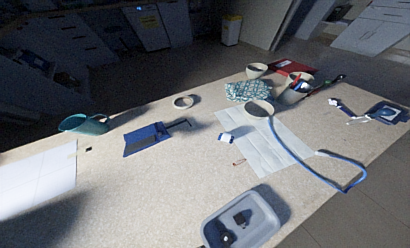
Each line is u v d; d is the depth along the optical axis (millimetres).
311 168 308
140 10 1810
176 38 2402
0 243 243
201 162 329
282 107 445
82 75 1726
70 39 1731
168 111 457
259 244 215
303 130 379
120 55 2368
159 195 284
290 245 689
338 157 315
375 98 454
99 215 265
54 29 1583
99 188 299
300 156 328
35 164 345
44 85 1132
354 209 777
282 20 1661
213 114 438
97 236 244
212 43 2666
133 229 248
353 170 300
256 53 2261
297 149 340
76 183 309
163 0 1811
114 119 443
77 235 246
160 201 277
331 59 1999
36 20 1465
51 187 305
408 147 1016
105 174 320
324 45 2352
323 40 2508
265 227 237
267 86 480
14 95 1093
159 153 351
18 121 1170
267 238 219
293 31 2626
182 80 1797
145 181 305
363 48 1974
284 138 364
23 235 250
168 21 2091
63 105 1382
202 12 2349
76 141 388
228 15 2074
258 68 556
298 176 297
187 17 2172
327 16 2189
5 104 1115
